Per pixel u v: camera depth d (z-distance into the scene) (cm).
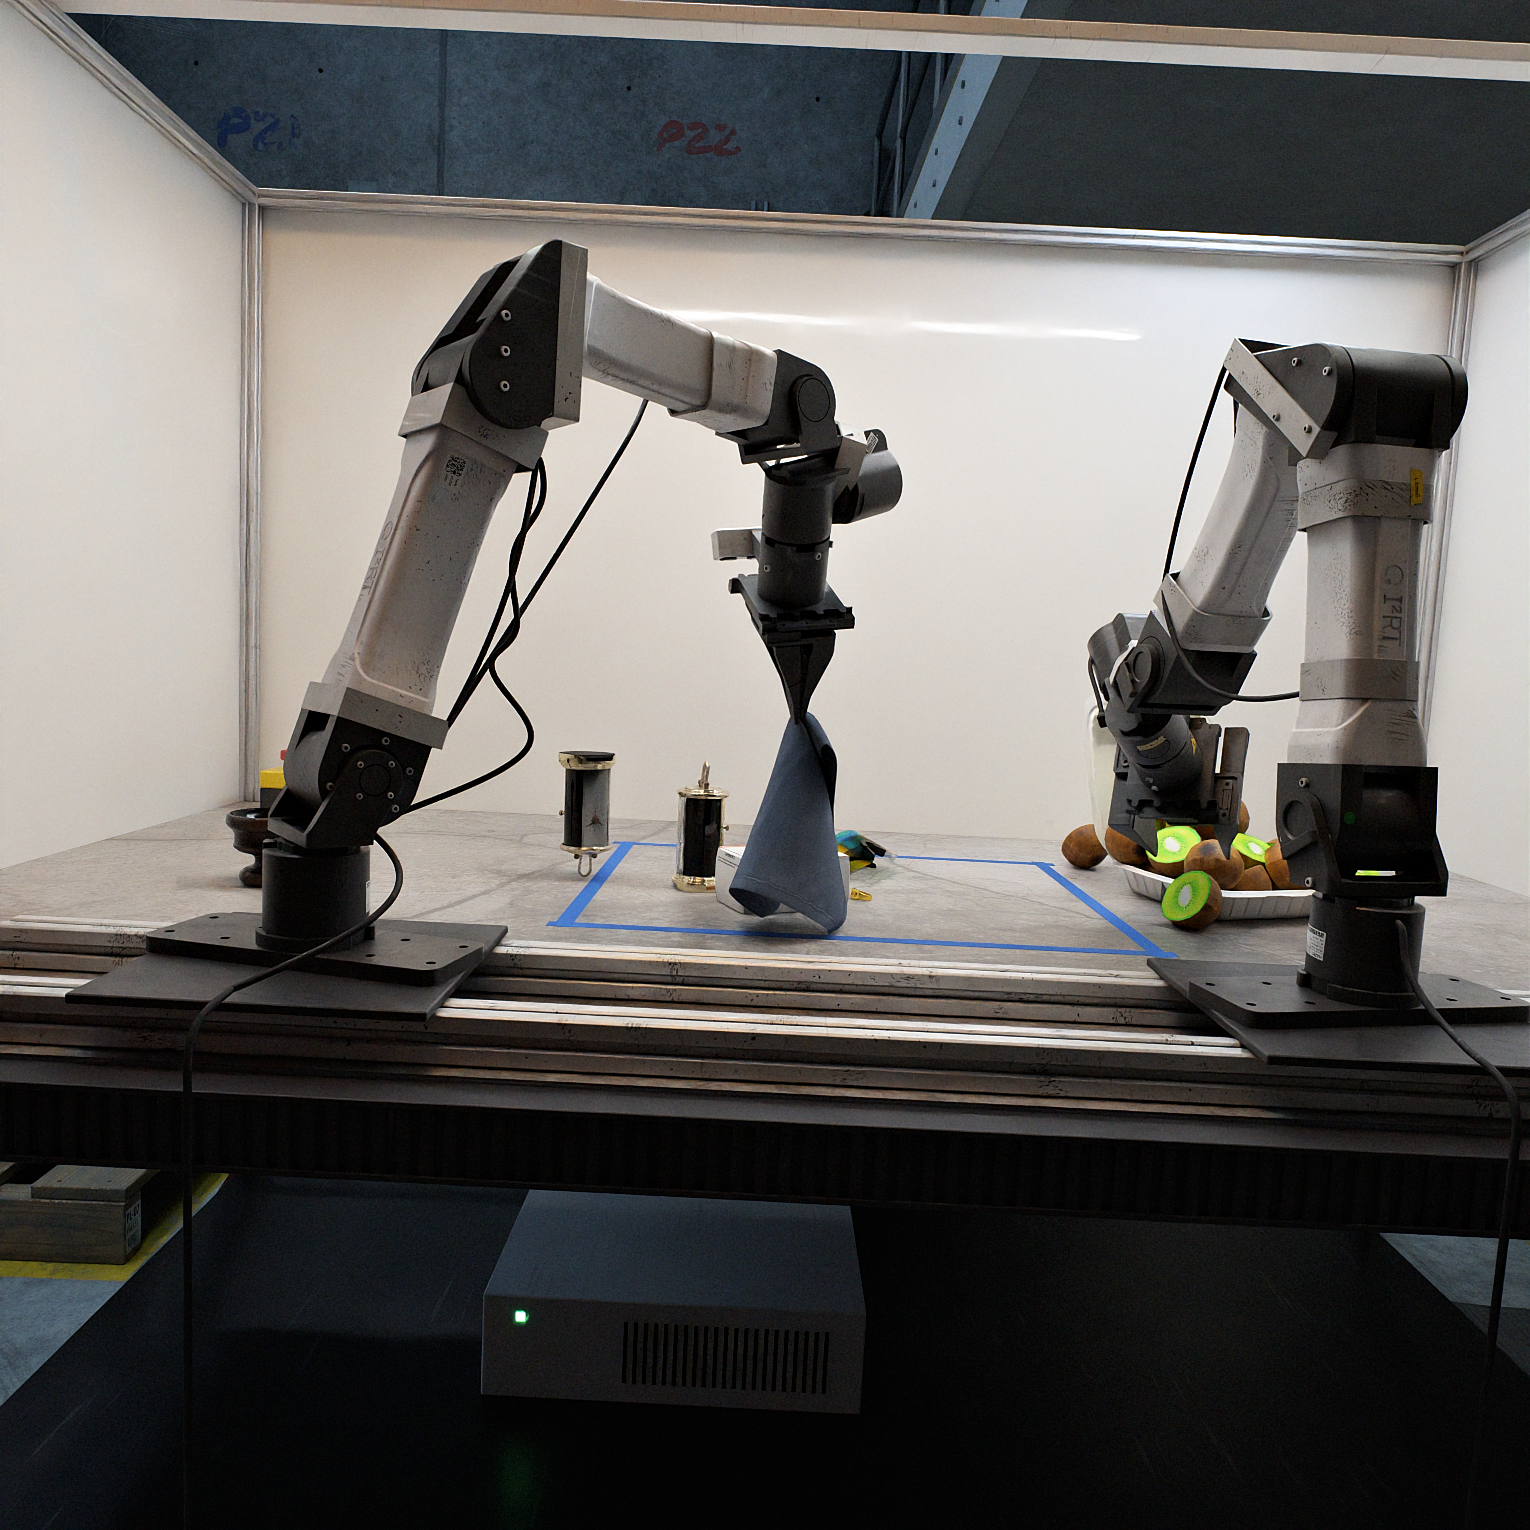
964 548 153.8
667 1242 125.1
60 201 111.3
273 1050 63.5
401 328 151.7
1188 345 151.0
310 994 63.6
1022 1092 63.4
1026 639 155.0
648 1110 59.8
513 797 157.7
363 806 68.1
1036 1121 60.8
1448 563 151.1
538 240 150.4
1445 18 254.3
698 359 81.7
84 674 119.3
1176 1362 125.8
